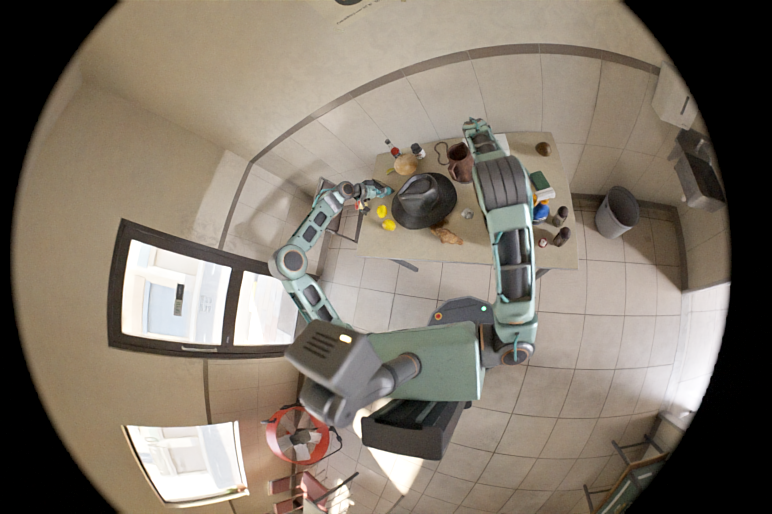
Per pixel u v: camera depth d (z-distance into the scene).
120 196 0.622
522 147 0.715
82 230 0.358
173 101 0.643
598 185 0.747
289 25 0.392
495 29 0.296
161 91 0.513
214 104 0.788
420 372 0.407
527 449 0.730
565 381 0.787
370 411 1.568
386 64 0.597
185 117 0.832
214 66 0.509
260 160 1.493
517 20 0.216
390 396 0.428
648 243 0.515
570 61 0.241
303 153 1.367
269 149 1.329
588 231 0.921
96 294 0.472
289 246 0.508
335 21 0.394
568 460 0.451
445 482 0.937
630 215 0.581
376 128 1.028
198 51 0.376
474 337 0.375
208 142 1.156
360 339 0.205
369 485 1.254
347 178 1.672
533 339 0.309
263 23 0.354
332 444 1.662
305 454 1.312
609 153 0.486
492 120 0.747
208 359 1.245
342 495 1.331
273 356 1.840
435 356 0.401
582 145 0.579
